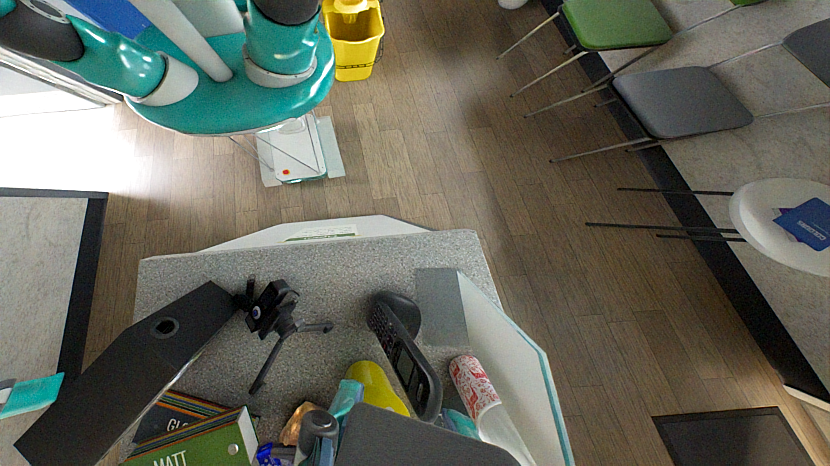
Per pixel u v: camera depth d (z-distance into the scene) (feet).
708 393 3.123
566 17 3.521
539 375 0.529
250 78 1.470
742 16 2.935
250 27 1.114
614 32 3.284
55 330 3.511
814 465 2.846
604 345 3.359
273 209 4.318
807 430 2.951
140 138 5.005
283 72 1.338
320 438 0.239
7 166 5.014
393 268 1.199
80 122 5.248
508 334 0.663
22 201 3.402
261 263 1.251
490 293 1.135
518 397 0.642
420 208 4.142
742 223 2.333
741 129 3.086
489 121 4.574
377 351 1.092
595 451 3.023
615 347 3.343
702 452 2.943
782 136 2.813
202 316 0.973
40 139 5.177
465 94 4.799
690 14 3.334
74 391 0.717
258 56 1.243
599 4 3.457
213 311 1.032
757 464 2.878
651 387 3.181
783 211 2.301
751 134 3.019
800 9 2.580
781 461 2.872
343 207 4.241
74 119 5.286
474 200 4.121
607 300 3.525
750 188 2.423
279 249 1.267
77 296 3.851
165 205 4.488
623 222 3.846
